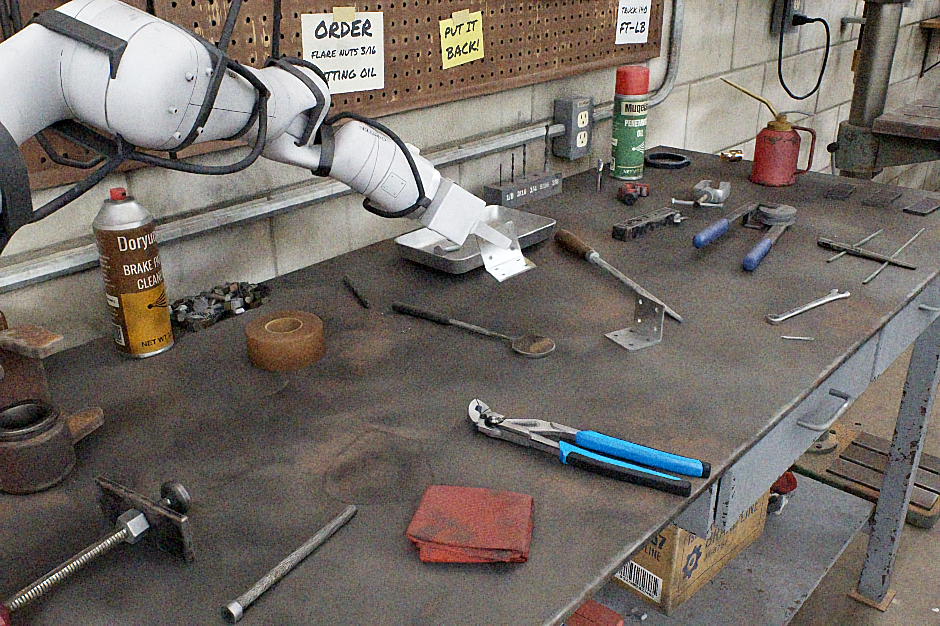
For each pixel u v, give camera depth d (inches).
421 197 38.39
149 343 40.32
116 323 39.91
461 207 38.37
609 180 67.49
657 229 56.32
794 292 46.81
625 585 63.81
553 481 31.21
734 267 50.28
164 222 44.63
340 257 52.46
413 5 51.71
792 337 41.57
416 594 26.03
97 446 33.63
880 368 50.21
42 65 22.78
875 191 64.03
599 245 53.95
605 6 66.08
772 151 64.39
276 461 32.56
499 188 60.13
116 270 38.59
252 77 27.63
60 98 24.02
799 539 69.12
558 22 62.37
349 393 37.26
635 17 69.45
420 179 38.15
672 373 38.58
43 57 22.75
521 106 63.46
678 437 33.79
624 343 41.09
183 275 46.17
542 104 65.15
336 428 34.67
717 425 34.56
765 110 94.84
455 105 58.21
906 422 67.47
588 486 30.91
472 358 40.11
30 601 24.80
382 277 49.43
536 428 33.50
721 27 82.50
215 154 45.61
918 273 49.13
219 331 43.05
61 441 30.86
